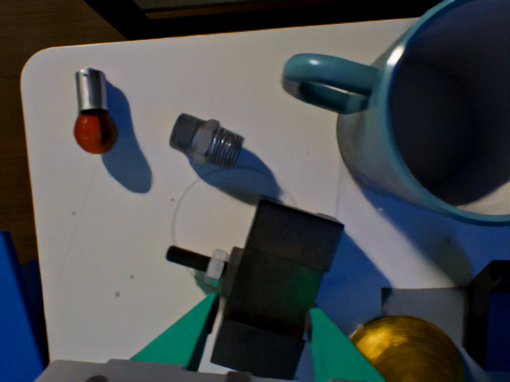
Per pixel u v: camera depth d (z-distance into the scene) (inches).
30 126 9.56
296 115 9.31
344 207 9.43
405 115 9.00
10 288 13.20
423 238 9.42
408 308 9.49
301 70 6.19
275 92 9.29
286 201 9.47
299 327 8.86
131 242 9.68
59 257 9.77
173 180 9.53
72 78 9.44
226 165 8.73
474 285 8.87
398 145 9.05
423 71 8.91
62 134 9.54
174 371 5.23
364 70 5.94
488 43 7.01
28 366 13.38
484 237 9.37
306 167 9.39
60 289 9.83
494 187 7.13
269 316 8.85
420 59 8.65
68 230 9.71
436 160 9.04
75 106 9.48
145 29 29.01
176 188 9.54
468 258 9.41
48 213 9.70
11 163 40.35
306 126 9.32
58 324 9.90
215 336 9.59
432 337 9.05
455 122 8.97
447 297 9.44
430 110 8.97
